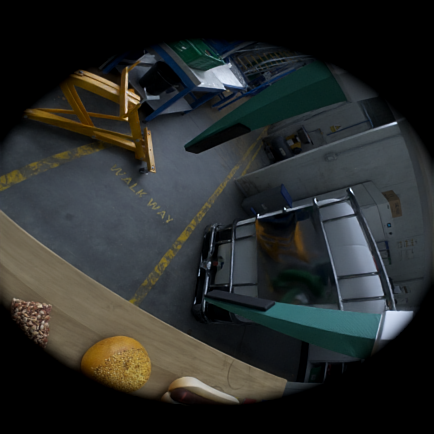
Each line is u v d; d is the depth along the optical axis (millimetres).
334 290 932
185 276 1471
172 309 1278
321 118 4323
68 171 1049
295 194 2635
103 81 826
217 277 1473
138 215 1334
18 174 837
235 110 71
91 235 1046
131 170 1415
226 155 2877
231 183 2672
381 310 844
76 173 1084
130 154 1456
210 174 2306
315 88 53
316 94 56
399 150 1842
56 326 156
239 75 3108
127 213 1272
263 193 2580
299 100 60
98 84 797
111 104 1453
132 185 1378
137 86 1530
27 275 155
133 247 1223
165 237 1452
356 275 919
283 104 62
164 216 1516
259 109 65
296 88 54
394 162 1951
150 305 1168
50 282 168
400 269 3004
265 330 2074
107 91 840
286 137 4785
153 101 1638
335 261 1040
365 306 844
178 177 1817
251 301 79
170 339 242
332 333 52
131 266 1168
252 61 8576
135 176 1426
